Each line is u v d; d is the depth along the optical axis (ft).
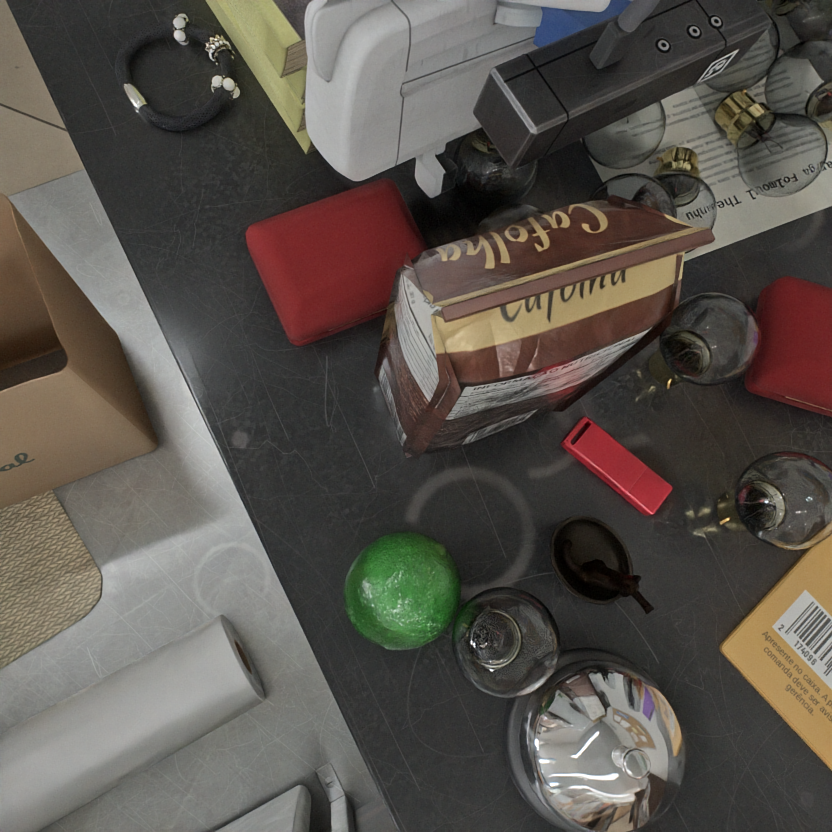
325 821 2.059
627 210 0.858
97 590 2.131
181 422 2.282
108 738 1.819
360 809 2.060
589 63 0.903
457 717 1.165
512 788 1.148
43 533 2.153
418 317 0.830
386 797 1.127
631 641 1.221
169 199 1.324
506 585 1.222
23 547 2.139
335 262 1.202
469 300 0.724
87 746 1.810
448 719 1.163
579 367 0.897
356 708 1.153
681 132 1.467
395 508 1.233
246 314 1.287
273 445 1.238
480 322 0.787
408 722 1.156
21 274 1.837
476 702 1.173
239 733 2.089
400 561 1.045
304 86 1.181
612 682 1.090
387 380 1.165
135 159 1.335
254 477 1.222
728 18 0.965
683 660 1.222
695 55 0.940
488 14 0.989
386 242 1.220
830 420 1.354
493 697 1.178
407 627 1.036
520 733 1.117
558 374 0.886
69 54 1.372
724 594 1.256
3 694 2.052
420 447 1.137
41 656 2.084
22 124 4.592
